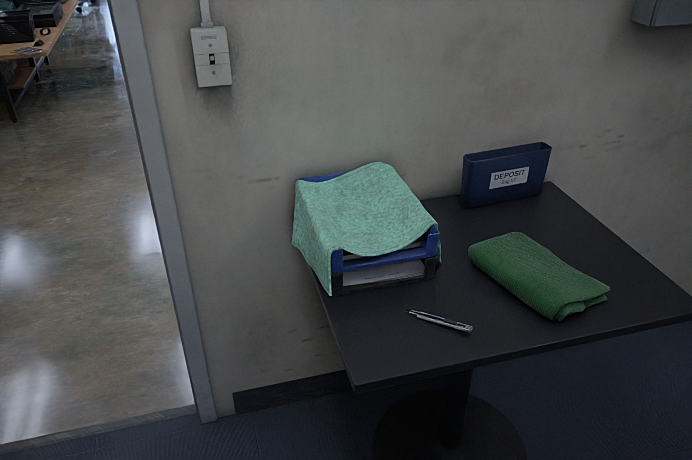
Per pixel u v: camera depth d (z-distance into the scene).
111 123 4.097
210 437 1.857
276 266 1.663
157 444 1.836
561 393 1.998
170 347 2.202
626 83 1.650
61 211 3.068
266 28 1.309
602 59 1.587
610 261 1.398
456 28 1.429
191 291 1.616
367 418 1.915
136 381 2.060
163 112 1.347
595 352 2.162
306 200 1.395
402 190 1.443
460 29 1.433
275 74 1.369
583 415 1.918
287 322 1.785
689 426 1.878
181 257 1.550
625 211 1.921
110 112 4.278
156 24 1.244
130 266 2.646
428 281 1.338
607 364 2.110
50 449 1.824
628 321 1.217
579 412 1.929
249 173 1.487
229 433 1.869
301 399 1.976
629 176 1.843
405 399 1.970
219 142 1.421
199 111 1.368
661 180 1.890
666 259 2.107
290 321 1.786
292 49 1.349
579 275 1.292
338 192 1.493
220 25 1.280
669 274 2.157
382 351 1.149
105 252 2.742
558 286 1.228
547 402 1.965
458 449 1.761
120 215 3.029
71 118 4.184
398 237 1.323
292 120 1.442
